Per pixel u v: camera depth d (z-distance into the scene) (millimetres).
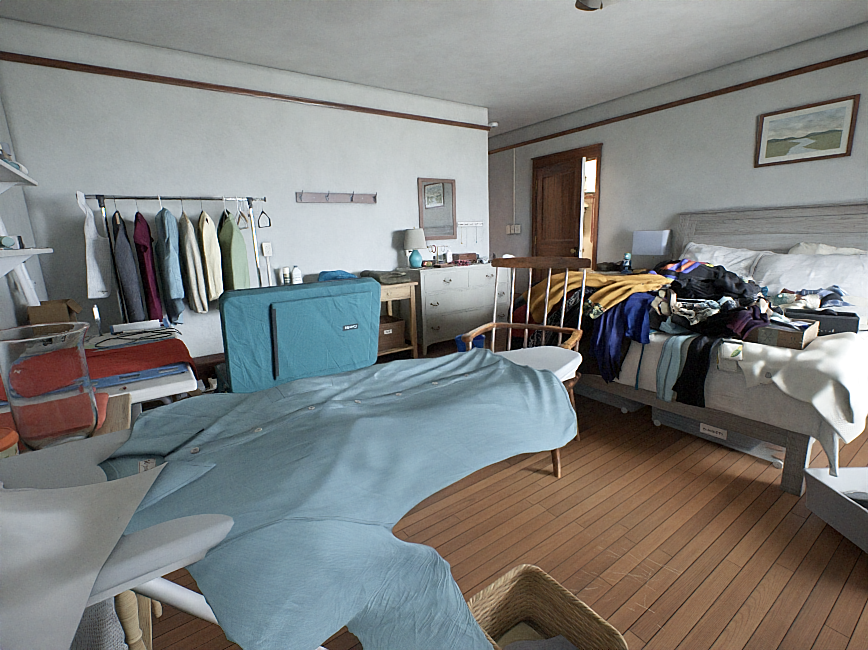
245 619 423
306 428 622
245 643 419
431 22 2796
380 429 595
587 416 2689
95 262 2648
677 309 2403
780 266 3166
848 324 2014
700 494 1872
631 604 1341
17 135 2657
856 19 2980
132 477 540
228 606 427
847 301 2449
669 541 1601
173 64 3062
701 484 1944
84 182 2875
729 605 1324
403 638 541
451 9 2643
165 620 1346
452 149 4591
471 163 4770
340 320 1702
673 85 4121
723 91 3779
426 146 4395
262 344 1561
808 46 3291
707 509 1772
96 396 1169
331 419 642
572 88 4221
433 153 4458
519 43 3160
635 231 4493
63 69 2733
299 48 3105
